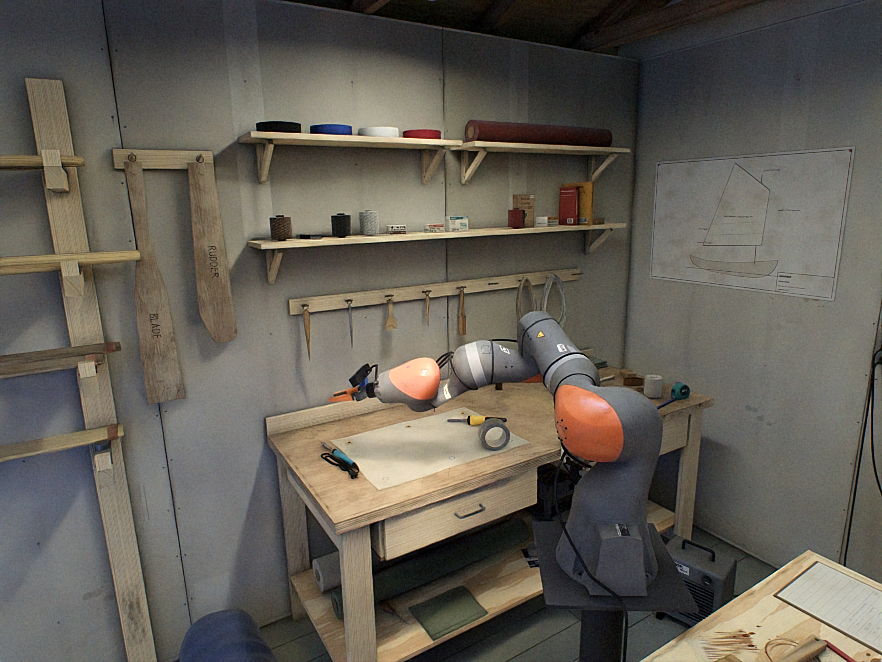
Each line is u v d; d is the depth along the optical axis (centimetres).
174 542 208.4
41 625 189.7
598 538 123.5
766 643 119.4
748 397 264.1
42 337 175.1
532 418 229.7
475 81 240.3
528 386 269.1
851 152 214.6
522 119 256.9
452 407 243.8
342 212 219.6
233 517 218.8
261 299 209.1
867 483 225.5
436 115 233.4
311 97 205.2
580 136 259.0
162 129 182.0
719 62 254.0
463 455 197.5
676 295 290.2
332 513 162.3
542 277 278.2
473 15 248.2
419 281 243.8
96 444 169.9
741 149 251.0
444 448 203.4
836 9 212.5
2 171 162.5
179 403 200.4
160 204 185.7
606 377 275.6
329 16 203.3
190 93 184.4
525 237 270.6
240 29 188.7
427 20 244.6
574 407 124.4
